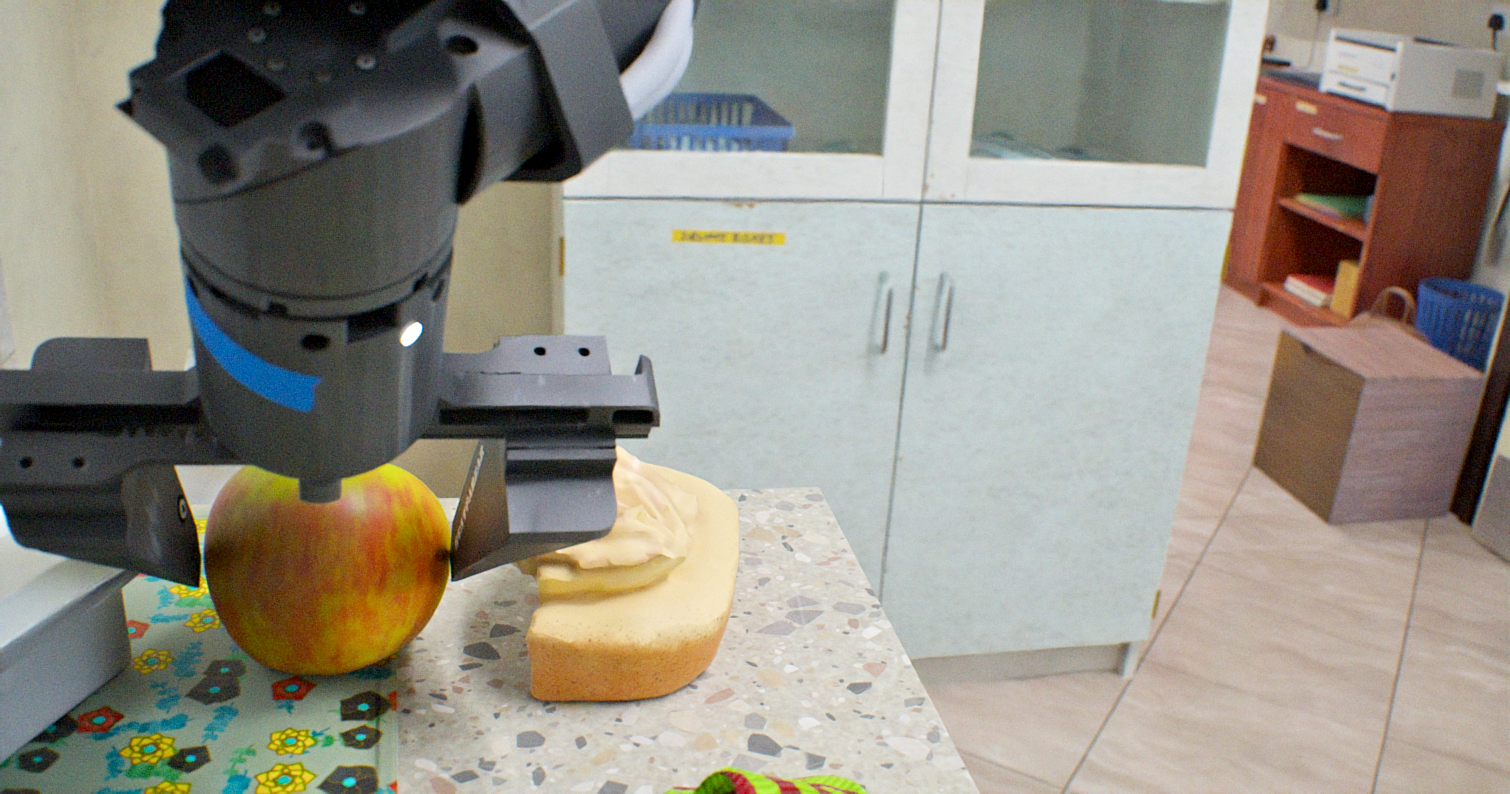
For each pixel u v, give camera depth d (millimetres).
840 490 1732
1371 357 2549
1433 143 3407
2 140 1436
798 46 1865
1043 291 1671
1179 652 2073
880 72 1904
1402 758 1807
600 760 353
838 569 465
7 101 1448
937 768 358
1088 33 1939
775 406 1663
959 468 1754
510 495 318
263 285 226
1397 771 1777
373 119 205
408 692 377
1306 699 1952
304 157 200
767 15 1839
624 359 1598
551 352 330
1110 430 1777
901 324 1651
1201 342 1749
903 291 1633
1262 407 3195
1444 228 3524
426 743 355
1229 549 2435
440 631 410
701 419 1651
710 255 1565
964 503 1778
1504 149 2995
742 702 383
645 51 257
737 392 1645
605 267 1546
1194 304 1722
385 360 254
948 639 1868
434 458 2039
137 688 363
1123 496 1826
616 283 1557
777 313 1612
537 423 319
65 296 1668
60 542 278
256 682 371
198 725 349
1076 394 1743
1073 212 1634
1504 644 2126
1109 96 1987
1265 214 3977
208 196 212
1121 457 1799
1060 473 1789
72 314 1696
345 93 207
